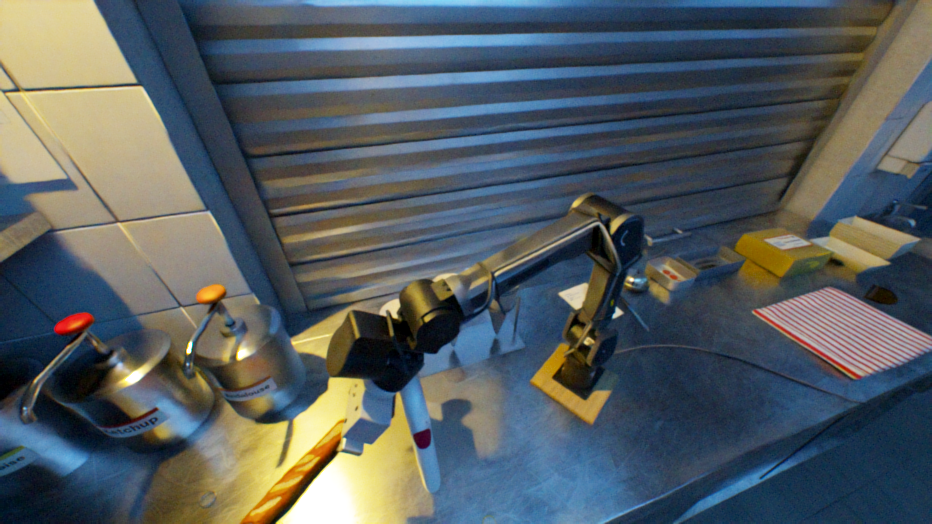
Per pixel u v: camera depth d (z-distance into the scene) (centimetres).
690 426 62.8
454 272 98.9
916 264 104.1
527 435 61.8
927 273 100.2
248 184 68.0
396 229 87.5
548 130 86.3
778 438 60.7
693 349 77.8
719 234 121.1
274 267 80.3
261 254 77.4
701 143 105.4
